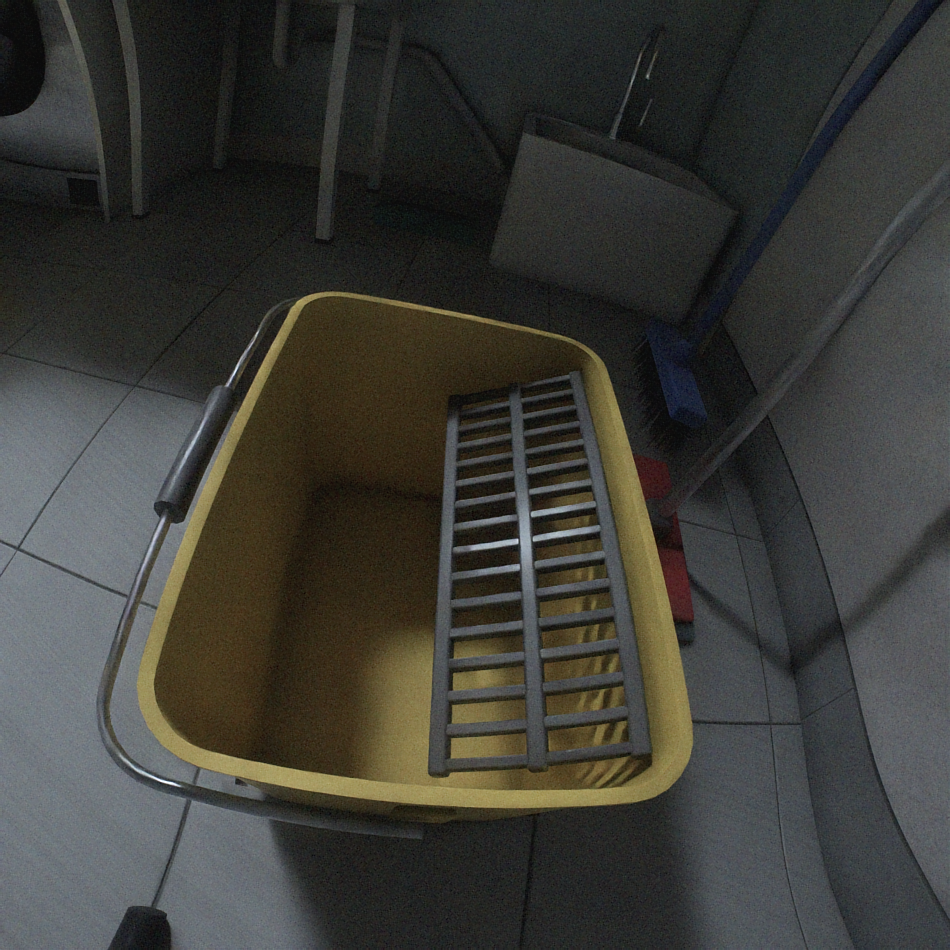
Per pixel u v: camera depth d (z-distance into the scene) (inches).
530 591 13.48
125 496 21.39
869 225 22.38
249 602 14.70
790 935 13.96
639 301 45.16
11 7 27.48
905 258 19.61
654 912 14.02
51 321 28.27
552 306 42.65
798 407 28.46
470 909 13.51
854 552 21.09
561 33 42.92
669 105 46.75
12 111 33.13
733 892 14.74
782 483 28.36
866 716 16.92
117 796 13.09
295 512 20.43
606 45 43.12
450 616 13.64
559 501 19.49
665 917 13.92
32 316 28.21
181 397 26.50
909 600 16.65
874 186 22.01
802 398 28.16
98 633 16.86
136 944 10.12
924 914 12.64
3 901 10.68
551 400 18.61
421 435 22.25
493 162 53.29
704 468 22.61
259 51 46.08
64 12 27.48
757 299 35.24
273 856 13.42
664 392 30.85
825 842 16.13
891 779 14.73
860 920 14.08
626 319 44.58
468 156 54.90
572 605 16.44
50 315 28.67
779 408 30.58
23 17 28.05
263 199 47.29
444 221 46.21
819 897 14.97
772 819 17.05
